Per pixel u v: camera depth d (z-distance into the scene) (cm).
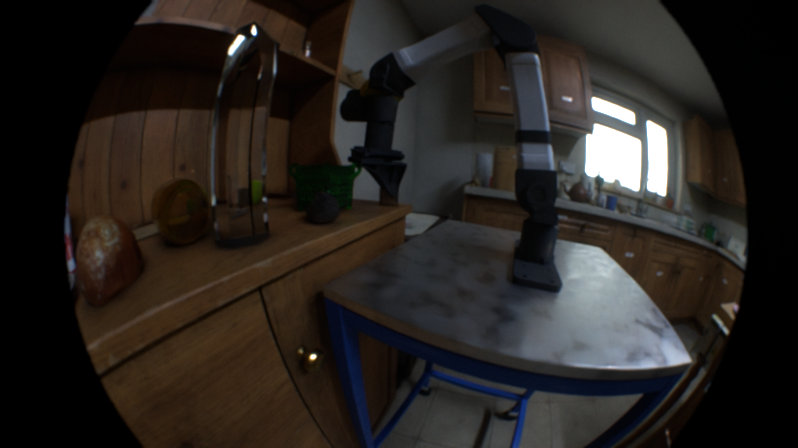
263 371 16.0
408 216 117.9
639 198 109.7
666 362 5.3
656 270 74.2
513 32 20.1
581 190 103.0
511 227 113.2
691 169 58.4
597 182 117.7
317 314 26.0
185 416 5.2
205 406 7.9
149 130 16.2
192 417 5.8
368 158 36.8
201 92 25.9
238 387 12.4
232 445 8.4
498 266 29.9
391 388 63.8
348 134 92.7
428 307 19.8
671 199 96.5
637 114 99.4
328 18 43.5
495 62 112.9
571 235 100.2
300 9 39.1
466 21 23.8
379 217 36.1
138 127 12.8
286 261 18.2
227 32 15.9
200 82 24.3
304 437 20.4
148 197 20.2
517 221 111.2
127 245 6.0
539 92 23.3
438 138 172.5
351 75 78.1
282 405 17.7
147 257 10.6
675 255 63.0
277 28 36.5
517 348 13.8
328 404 27.5
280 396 17.7
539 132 24.8
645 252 78.1
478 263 30.8
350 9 40.9
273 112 49.5
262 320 16.6
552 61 95.9
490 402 72.9
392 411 70.3
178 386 6.1
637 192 120.1
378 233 39.3
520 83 24.1
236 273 13.0
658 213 101.8
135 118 11.0
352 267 32.3
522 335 15.3
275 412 16.3
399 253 33.3
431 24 131.2
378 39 92.9
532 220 29.2
